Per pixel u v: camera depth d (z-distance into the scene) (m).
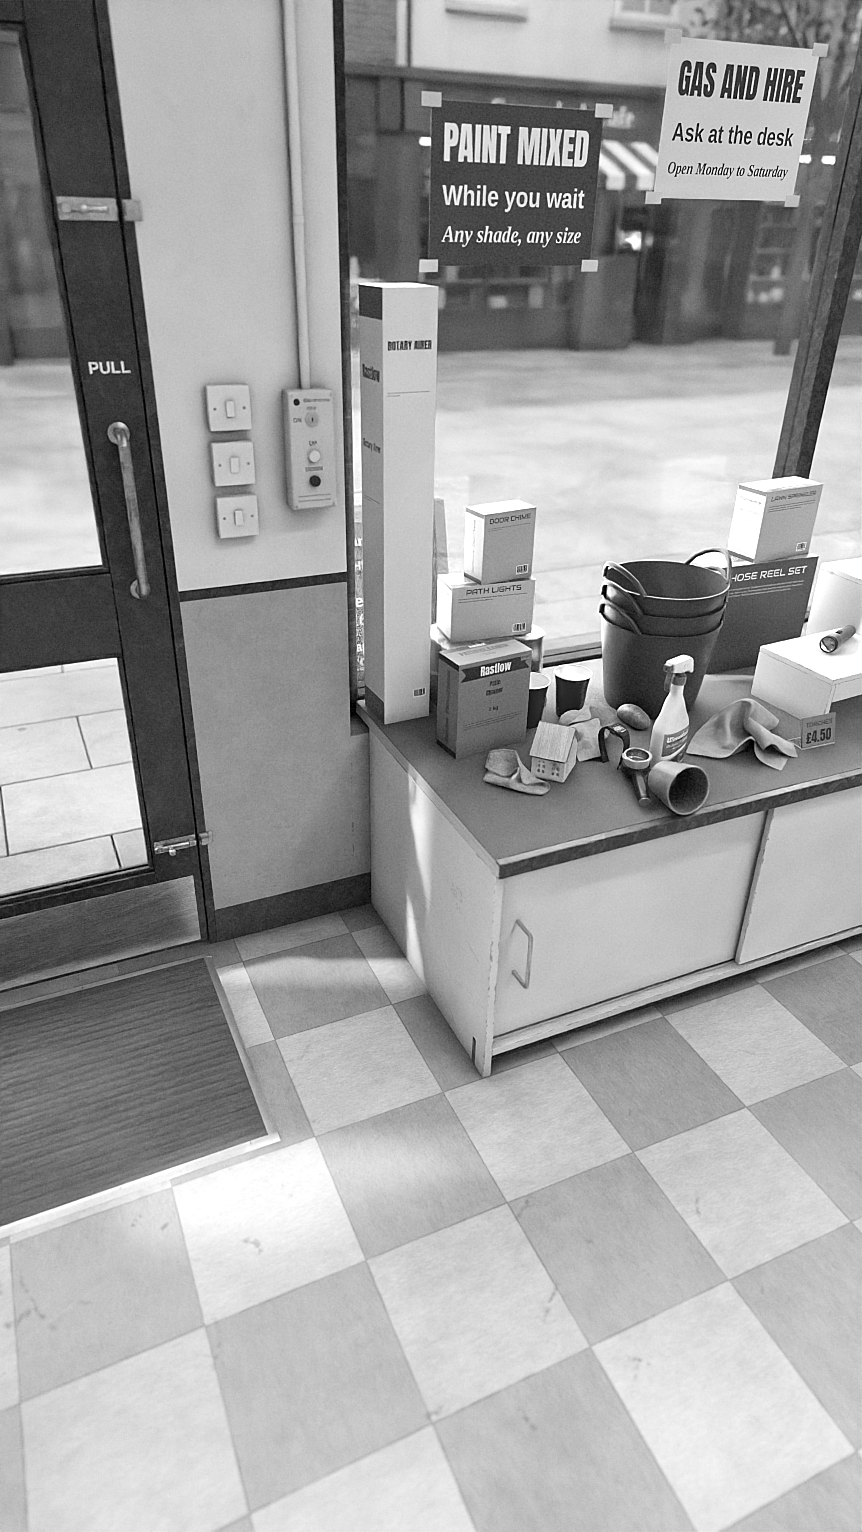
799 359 2.697
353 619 2.412
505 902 1.986
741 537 2.601
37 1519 1.441
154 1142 2.010
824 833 2.293
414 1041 2.274
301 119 1.788
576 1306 1.727
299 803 2.477
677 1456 1.525
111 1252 1.803
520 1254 1.811
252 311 1.900
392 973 2.479
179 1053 2.224
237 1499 1.464
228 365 1.927
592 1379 1.621
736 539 2.618
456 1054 2.241
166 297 1.828
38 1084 2.139
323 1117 2.077
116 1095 2.115
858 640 2.567
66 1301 1.722
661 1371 1.634
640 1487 1.487
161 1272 1.770
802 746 2.315
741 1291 1.758
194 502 2.021
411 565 2.228
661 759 2.189
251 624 2.198
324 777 2.472
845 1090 2.171
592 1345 1.669
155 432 1.927
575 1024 2.230
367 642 2.387
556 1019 2.226
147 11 1.627
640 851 2.088
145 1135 2.025
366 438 2.139
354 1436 1.540
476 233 2.146
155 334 1.848
